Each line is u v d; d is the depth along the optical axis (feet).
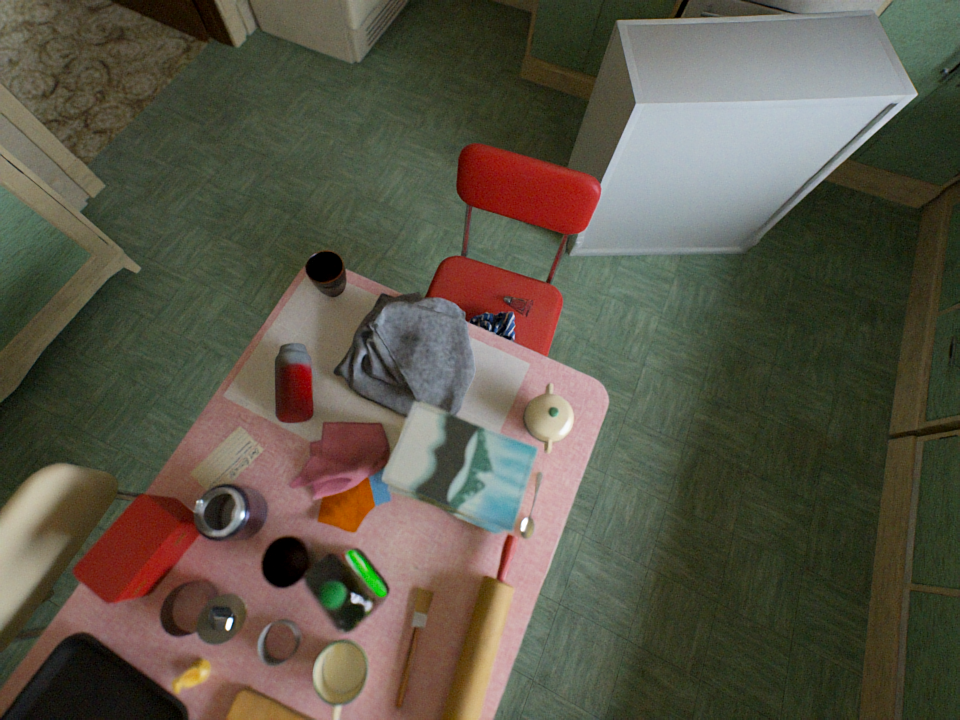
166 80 7.740
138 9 8.189
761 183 5.346
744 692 4.695
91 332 6.057
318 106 7.565
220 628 2.542
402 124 7.436
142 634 2.698
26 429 5.588
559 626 4.878
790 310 6.272
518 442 2.419
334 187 6.958
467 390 3.201
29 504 2.687
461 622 2.731
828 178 7.050
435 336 3.230
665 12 6.158
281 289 6.313
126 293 6.271
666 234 6.222
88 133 7.295
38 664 2.649
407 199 6.887
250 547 2.868
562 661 4.765
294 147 7.240
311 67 7.895
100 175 6.999
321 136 7.328
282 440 3.112
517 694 4.659
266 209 6.800
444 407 3.159
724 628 4.891
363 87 7.733
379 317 3.198
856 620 4.942
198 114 7.474
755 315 6.239
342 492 2.977
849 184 6.998
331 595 1.985
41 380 5.813
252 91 7.674
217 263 6.456
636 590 5.009
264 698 2.547
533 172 3.623
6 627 2.819
